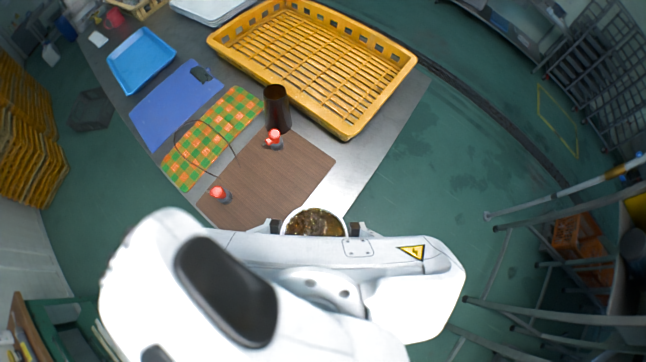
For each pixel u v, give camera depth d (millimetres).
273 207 531
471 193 1496
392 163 1530
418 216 1413
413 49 1996
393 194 1454
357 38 726
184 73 659
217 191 461
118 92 626
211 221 505
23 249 660
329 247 153
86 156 1353
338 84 669
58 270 936
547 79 2056
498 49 2241
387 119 645
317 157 583
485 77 1975
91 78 1661
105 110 1396
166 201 1317
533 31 2156
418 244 155
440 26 2216
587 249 1129
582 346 468
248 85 655
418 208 1432
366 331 62
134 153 1410
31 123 968
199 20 724
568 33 1398
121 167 1360
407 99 679
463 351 1078
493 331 1123
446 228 1394
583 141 1909
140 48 708
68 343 563
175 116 599
